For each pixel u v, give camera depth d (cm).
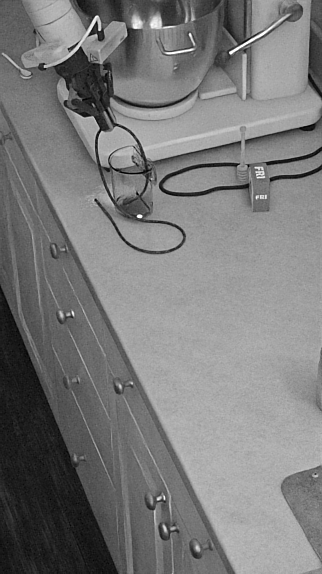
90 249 232.7
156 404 201.9
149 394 203.8
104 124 230.3
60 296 271.7
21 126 264.8
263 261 228.6
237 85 260.4
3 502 311.4
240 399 202.3
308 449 193.7
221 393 203.4
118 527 267.6
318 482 188.1
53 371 302.9
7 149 294.4
